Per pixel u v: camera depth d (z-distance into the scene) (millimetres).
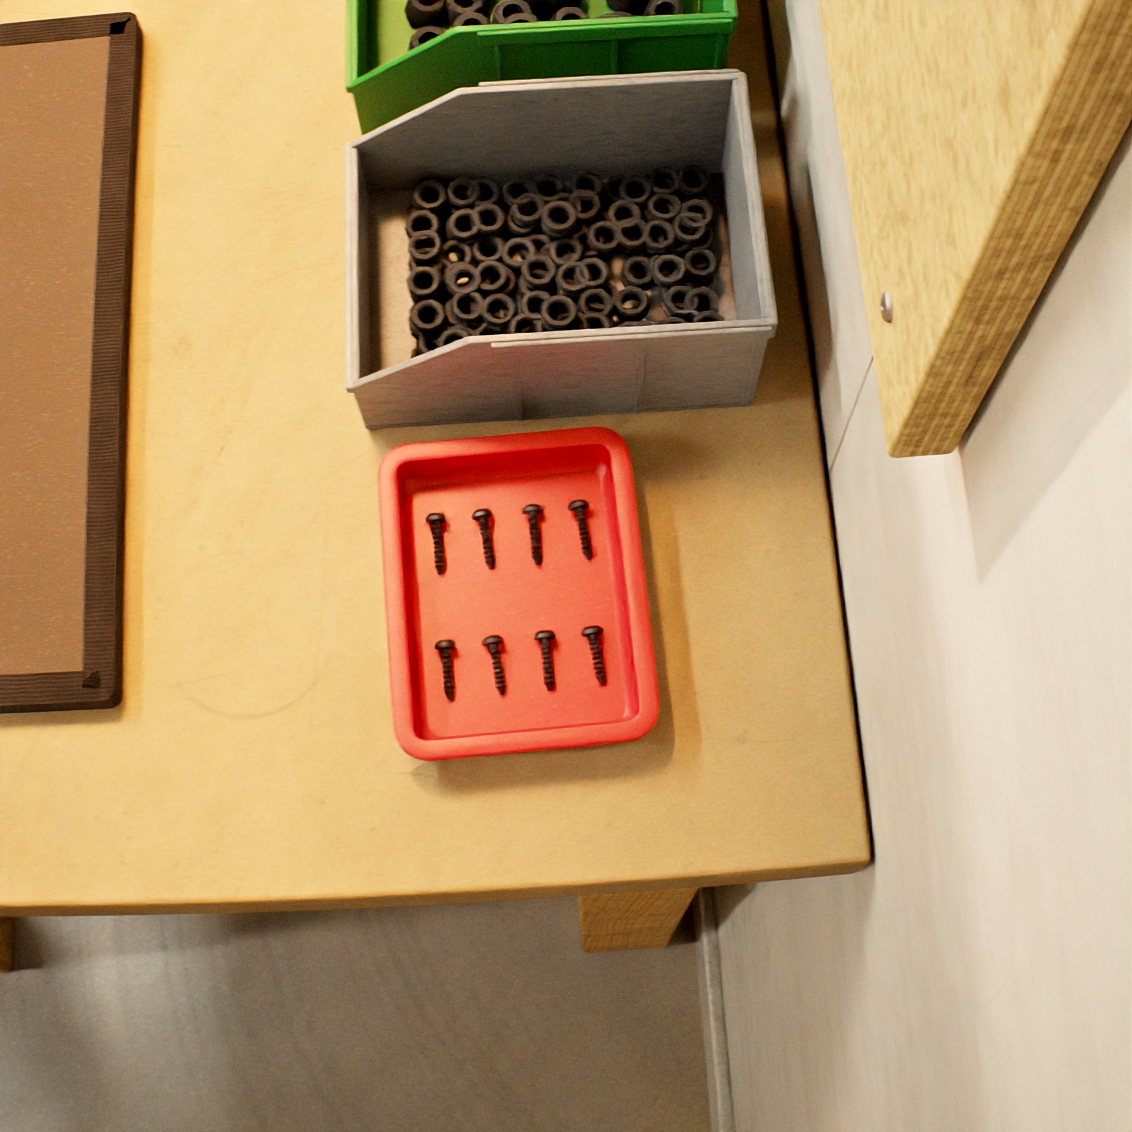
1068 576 347
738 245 647
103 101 700
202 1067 1318
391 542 608
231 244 685
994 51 309
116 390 643
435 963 1361
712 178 696
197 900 572
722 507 639
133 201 690
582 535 625
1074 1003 349
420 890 576
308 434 649
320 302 674
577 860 581
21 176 684
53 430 636
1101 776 329
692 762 597
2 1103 1297
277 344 666
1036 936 379
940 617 470
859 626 600
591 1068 1325
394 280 674
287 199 694
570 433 628
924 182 374
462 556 625
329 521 634
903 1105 548
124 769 591
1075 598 343
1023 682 385
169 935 1365
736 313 668
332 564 627
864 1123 629
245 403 655
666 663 612
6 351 650
